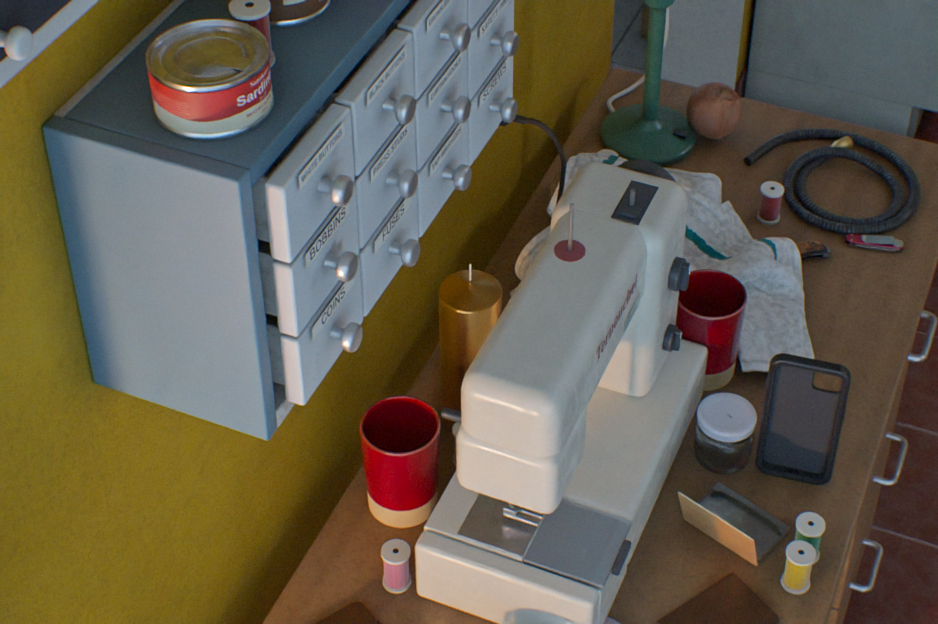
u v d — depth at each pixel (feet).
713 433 5.615
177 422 4.671
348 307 4.115
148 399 4.102
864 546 8.370
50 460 4.062
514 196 7.250
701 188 6.662
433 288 6.513
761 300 6.297
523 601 5.101
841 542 5.499
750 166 7.099
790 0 11.335
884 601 8.492
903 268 6.580
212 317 3.808
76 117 3.685
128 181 3.647
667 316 5.572
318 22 3.991
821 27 11.360
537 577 5.062
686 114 7.397
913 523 8.895
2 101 3.508
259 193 3.669
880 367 6.144
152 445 4.560
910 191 6.920
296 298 3.793
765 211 6.763
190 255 3.710
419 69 4.172
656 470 5.456
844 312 6.379
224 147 3.598
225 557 5.228
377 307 5.969
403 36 4.052
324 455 5.833
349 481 6.145
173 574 4.895
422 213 4.459
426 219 4.501
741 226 6.669
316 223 3.795
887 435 7.576
